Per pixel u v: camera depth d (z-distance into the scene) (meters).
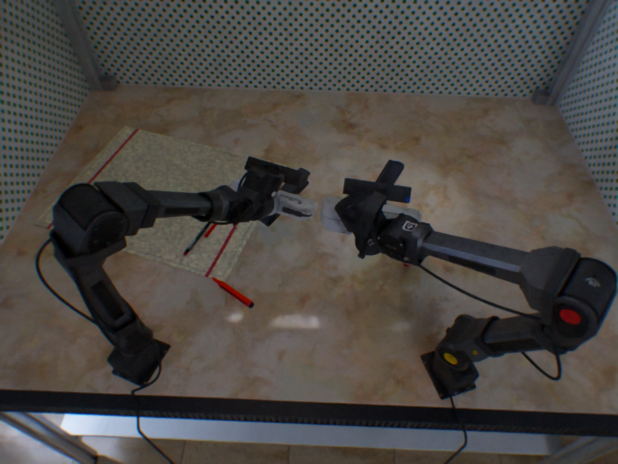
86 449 1.448
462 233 1.143
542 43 1.354
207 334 0.963
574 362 0.935
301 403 0.879
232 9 1.308
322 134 1.374
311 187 1.236
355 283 1.047
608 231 1.153
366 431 1.374
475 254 0.644
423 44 1.370
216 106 1.453
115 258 1.082
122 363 0.835
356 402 0.879
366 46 1.382
